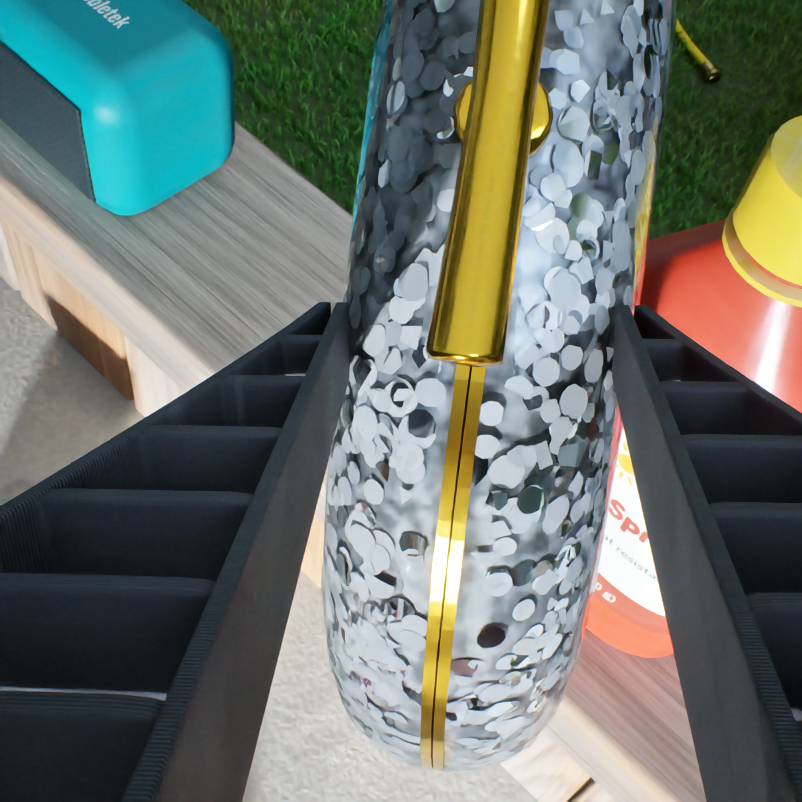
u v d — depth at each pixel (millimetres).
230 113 382
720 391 117
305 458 112
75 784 71
